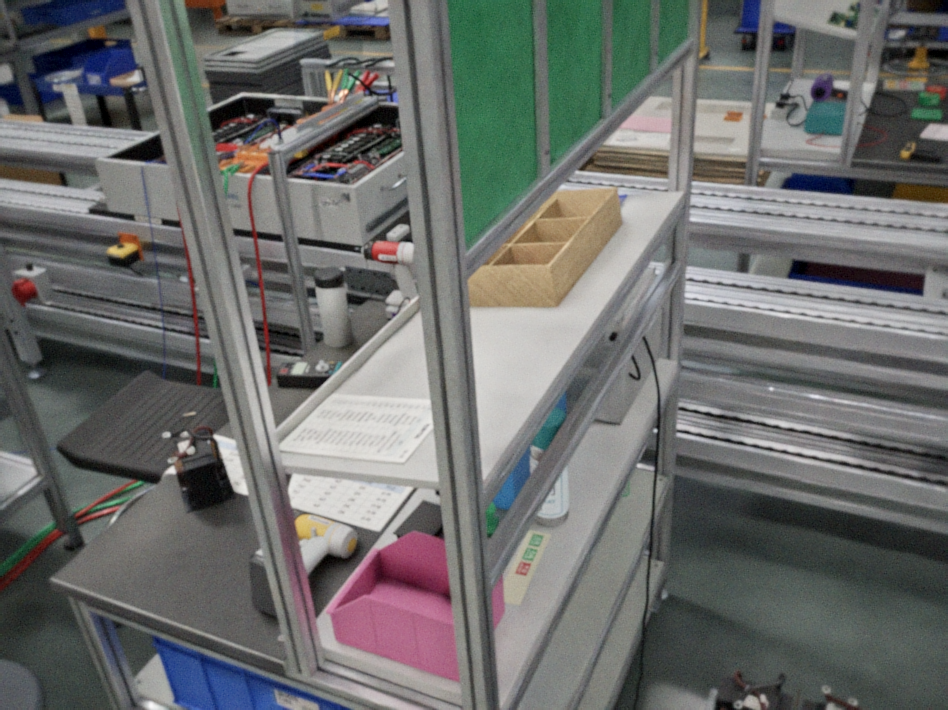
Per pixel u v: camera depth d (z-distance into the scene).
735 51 7.434
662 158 4.791
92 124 6.878
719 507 2.756
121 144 3.913
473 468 1.076
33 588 2.660
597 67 1.272
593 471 1.750
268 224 2.837
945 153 3.062
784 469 2.457
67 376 3.691
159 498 1.770
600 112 1.317
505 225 1.038
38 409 3.493
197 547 1.642
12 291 3.329
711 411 2.675
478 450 1.065
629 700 2.193
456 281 0.933
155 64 0.949
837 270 3.564
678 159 1.848
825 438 2.532
